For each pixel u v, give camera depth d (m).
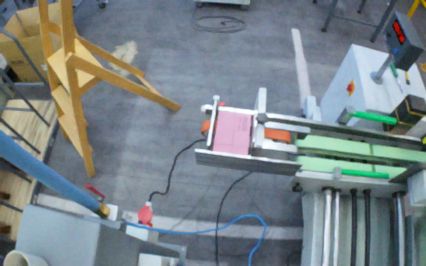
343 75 1.312
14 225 1.403
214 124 0.990
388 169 0.914
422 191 0.706
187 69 2.108
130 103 1.953
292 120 0.980
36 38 1.552
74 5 2.522
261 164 0.867
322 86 2.044
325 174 0.919
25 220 0.391
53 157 1.733
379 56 1.173
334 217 0.924
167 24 2.387
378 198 1.034
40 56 1.738
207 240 1.496
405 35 0.788
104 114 1.907
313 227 0.981
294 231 1.514
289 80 2.065
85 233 0.390
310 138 0.981
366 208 0.907
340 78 1.354
